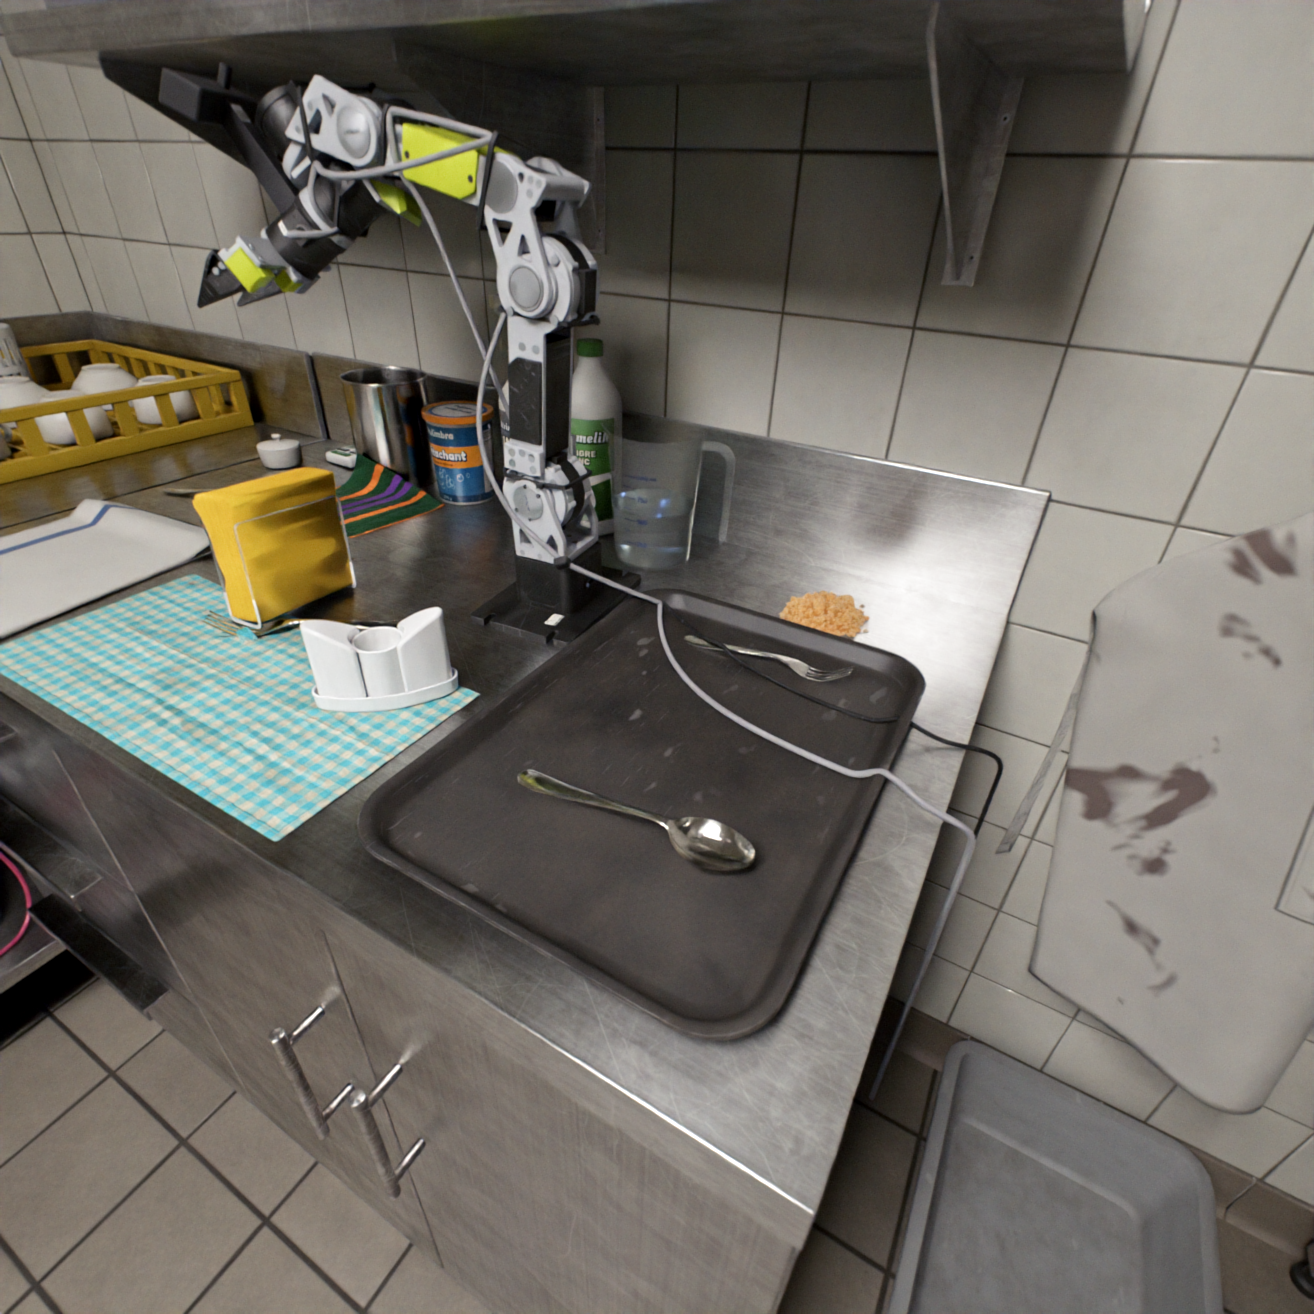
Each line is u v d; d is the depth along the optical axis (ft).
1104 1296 3.315
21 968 3.807
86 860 2.690
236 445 4.153
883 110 2.261
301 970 1.928
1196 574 2.307
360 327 3.822
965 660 2.478
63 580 2.674
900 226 2.383
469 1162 1.974
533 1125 1.578
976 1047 3.800
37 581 2.660
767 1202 1.162
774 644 2.494
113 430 4.075
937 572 2.828
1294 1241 3.490
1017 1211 3.582
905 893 1.627
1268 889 2.409
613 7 1.524
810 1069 1.289
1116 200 2.088
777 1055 1.308
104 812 2.209
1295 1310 3.312
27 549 2.881
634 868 1.642
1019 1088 3.718
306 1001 2.050
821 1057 1.308
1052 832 3.152
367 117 1.964
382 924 1.506
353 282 3.700
